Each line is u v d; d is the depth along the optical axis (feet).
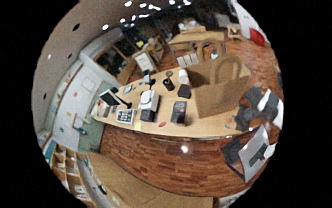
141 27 16.026
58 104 3.792
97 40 6.858
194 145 3.649
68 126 4.880
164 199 1.647
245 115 0.583
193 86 1.344
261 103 0.279
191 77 1.172
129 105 3.115
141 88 3.357
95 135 8.072
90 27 3.225
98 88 9.371
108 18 4.343
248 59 3.169
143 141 5.457
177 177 3.004
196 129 1.506
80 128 6.335
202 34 2.938
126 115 2.842
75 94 6.302
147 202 1.316
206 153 3.053
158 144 4.777
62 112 4.404
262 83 1.894
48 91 1.931
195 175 2.621
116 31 9.449
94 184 1.710
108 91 2.007
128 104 3.095
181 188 2.423
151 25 24.412
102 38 7.485
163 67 8.912
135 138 5.968
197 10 11.397
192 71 1.068
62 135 3.705
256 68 2.439
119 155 5.845
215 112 1.284
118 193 1.462
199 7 9.859
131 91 3.711
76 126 5.940
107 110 4.262
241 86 0.627
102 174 2.517
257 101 0.345
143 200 1.430
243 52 3.672
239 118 0.640
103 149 7.540
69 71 5.208
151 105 2.090
